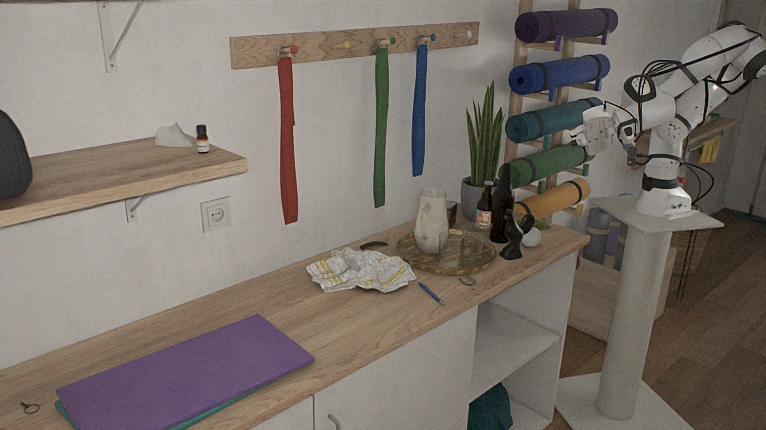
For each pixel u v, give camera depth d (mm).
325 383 1390
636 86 1911
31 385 1332
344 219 2036
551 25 2288
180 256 1643
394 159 2125
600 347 3124
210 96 1574
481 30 2260
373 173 2072
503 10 2318
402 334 1554
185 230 1631
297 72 1741
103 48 1356
